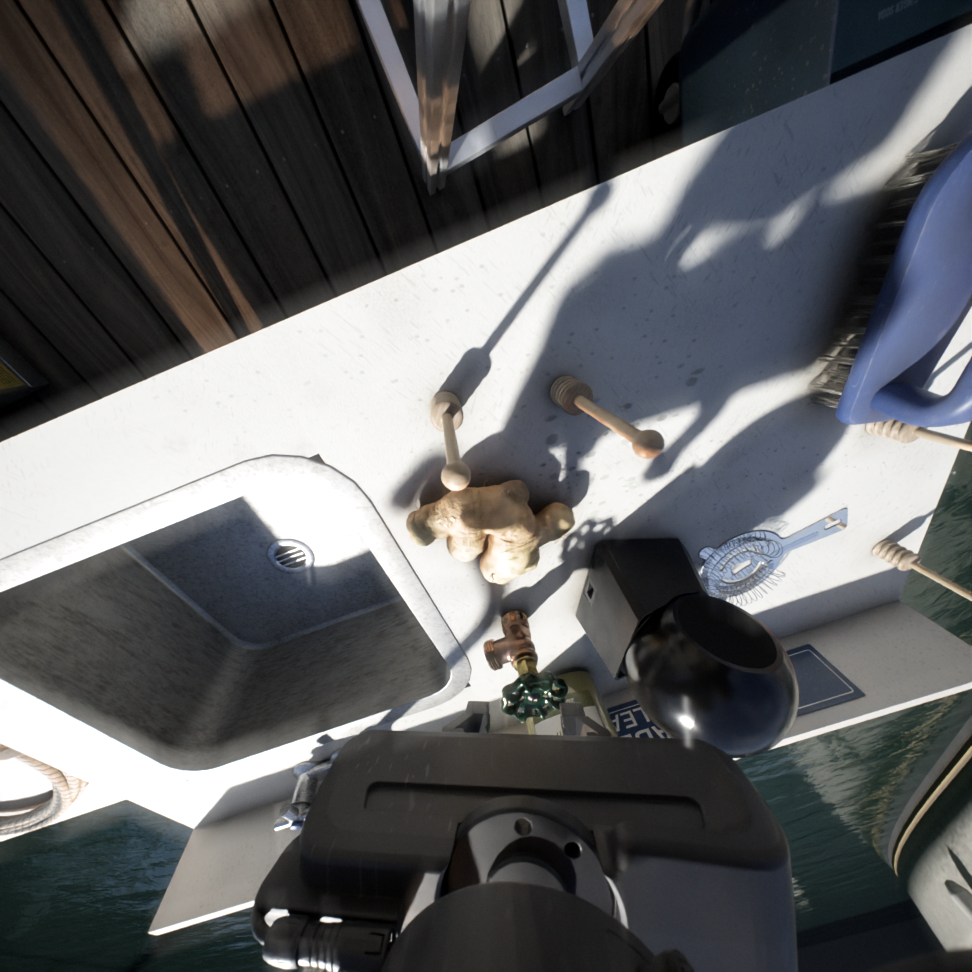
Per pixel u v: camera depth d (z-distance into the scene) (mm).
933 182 179
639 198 192
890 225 204
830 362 253
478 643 357
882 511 334
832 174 197
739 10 478
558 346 225
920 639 371
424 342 214
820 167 195
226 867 422
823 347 247
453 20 331
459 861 134
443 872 127
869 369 220
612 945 85
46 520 241
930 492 329
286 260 888
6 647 312
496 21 734
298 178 816
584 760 171
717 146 185
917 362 221
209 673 473
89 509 241
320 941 117
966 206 181
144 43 694
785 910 114
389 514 271
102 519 244
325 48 725
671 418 259
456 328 213
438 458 253
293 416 227
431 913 95
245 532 436
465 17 330
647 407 253
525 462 263
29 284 851
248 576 469
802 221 207
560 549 309
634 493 289
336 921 124
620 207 193
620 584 273
